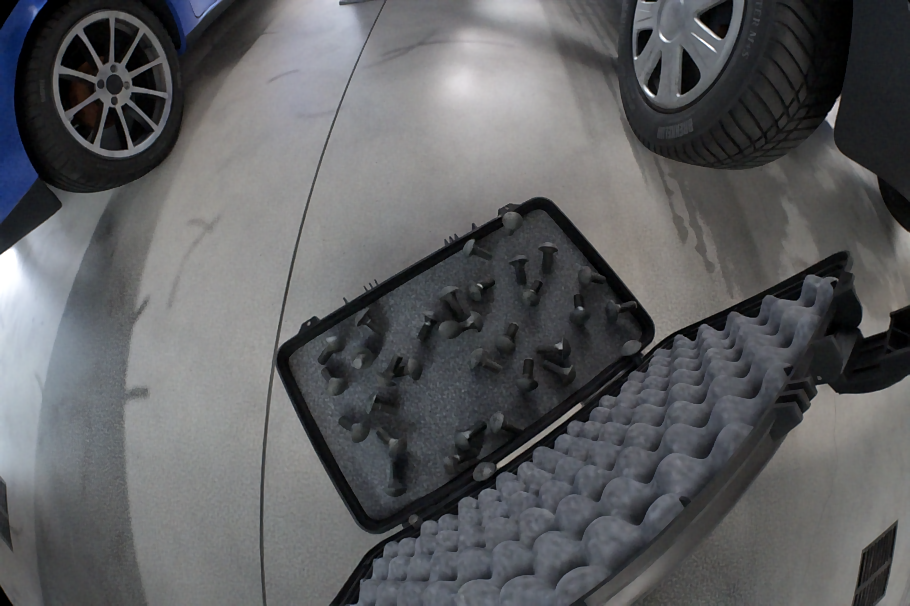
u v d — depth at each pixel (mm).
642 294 606
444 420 409
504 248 493
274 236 654
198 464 490
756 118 356
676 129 530
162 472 478
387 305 462
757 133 382
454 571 201
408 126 760
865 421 483
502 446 396
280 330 586
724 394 175
